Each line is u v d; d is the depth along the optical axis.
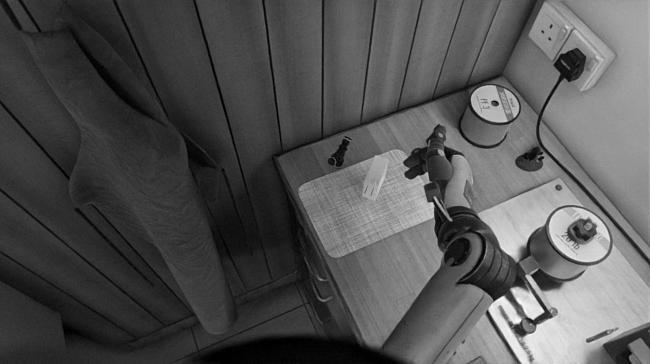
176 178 0.675
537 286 0.776
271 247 1.380
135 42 0.627
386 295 0.837
